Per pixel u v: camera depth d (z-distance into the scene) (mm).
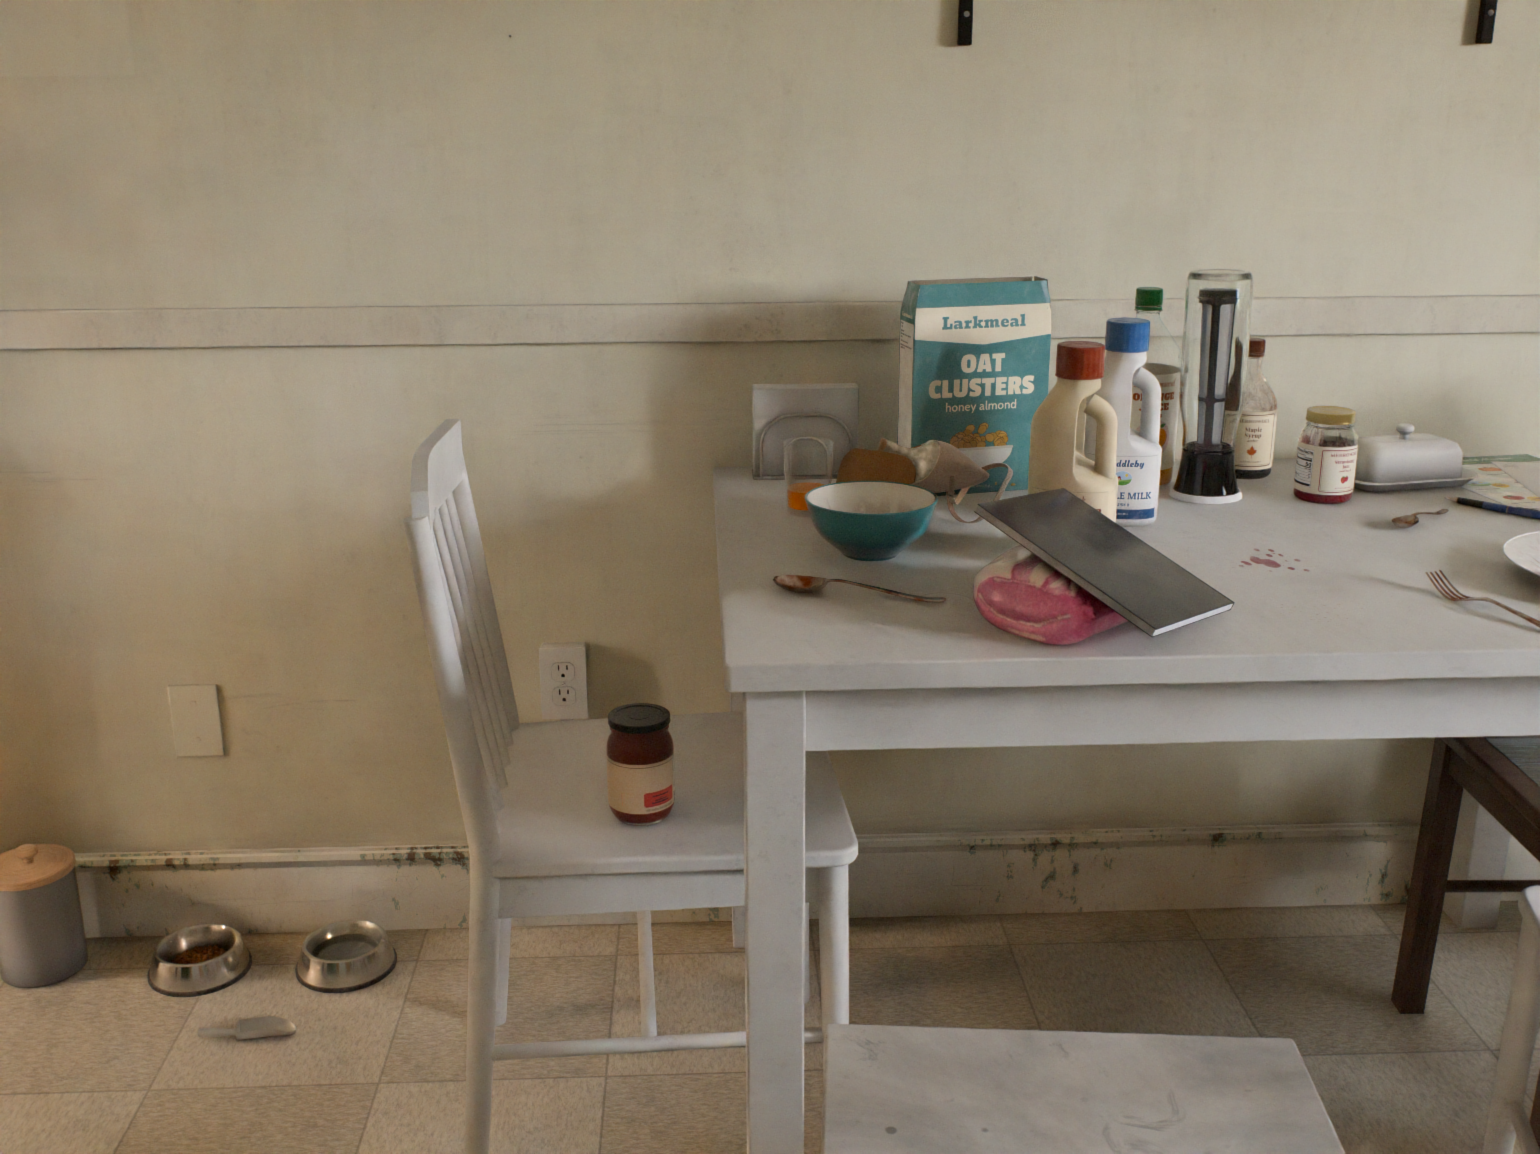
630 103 2107
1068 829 2466
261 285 2159
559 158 2125
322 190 2124
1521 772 1924
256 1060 2121
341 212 2134
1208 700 1547
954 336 2012
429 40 2072
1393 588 1685
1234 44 2118
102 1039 2169
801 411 2145
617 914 2459
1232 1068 1273
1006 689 1534
